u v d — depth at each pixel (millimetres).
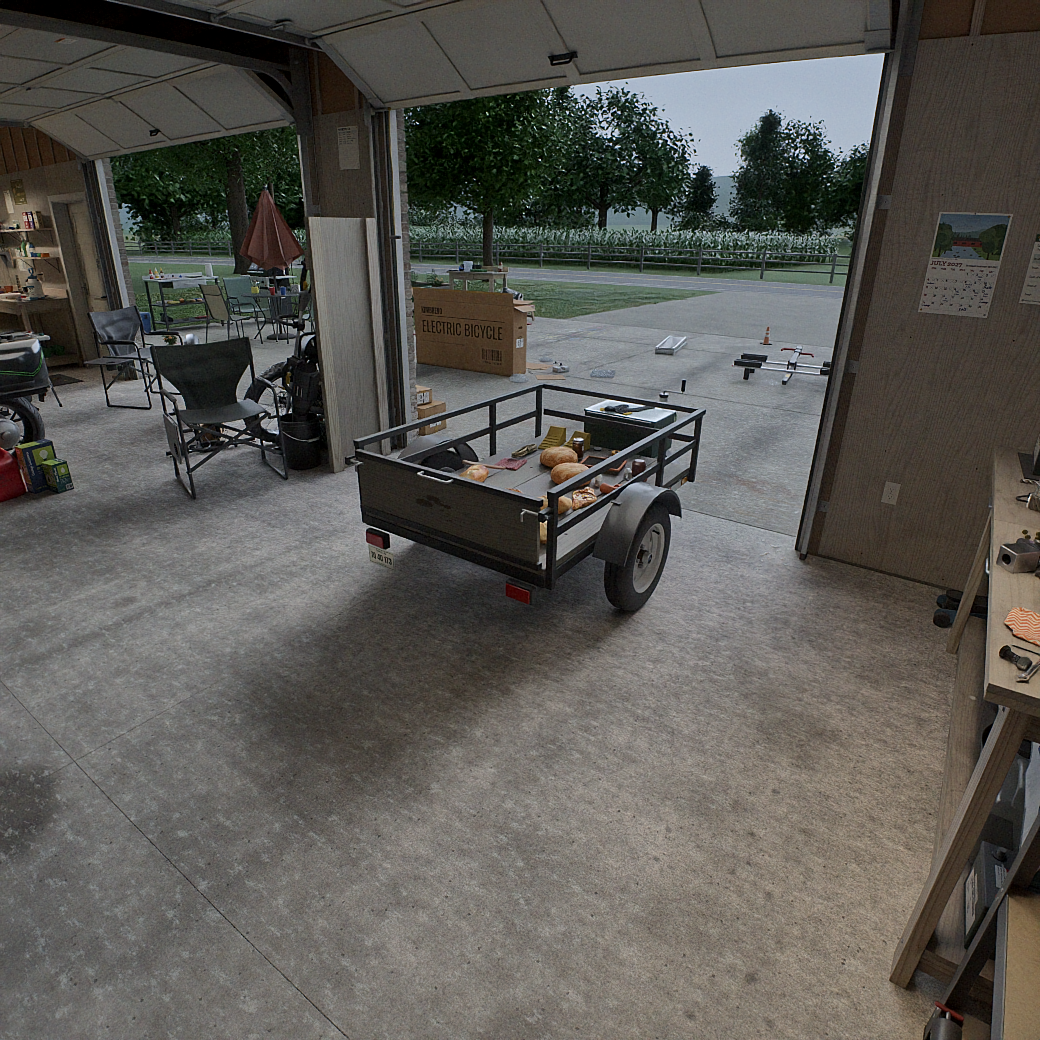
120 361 6002
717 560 3482
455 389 7190
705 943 1570
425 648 2717
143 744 2167
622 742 2222
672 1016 1413
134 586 3146
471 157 21331
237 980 1468
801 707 2391
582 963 1526
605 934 1593
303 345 4825
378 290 4573
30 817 1869
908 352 2961
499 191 20983
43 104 5337
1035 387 2715
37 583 3153
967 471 2974
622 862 1787
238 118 4870
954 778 1856
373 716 2327
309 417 4821
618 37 3022
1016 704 1100
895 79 2571
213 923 1595
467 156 20980
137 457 4958
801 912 1643
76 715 2288
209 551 3507
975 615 2810
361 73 3898
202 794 1979
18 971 1454
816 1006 1427
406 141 20622
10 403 4390
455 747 2192
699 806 1968
